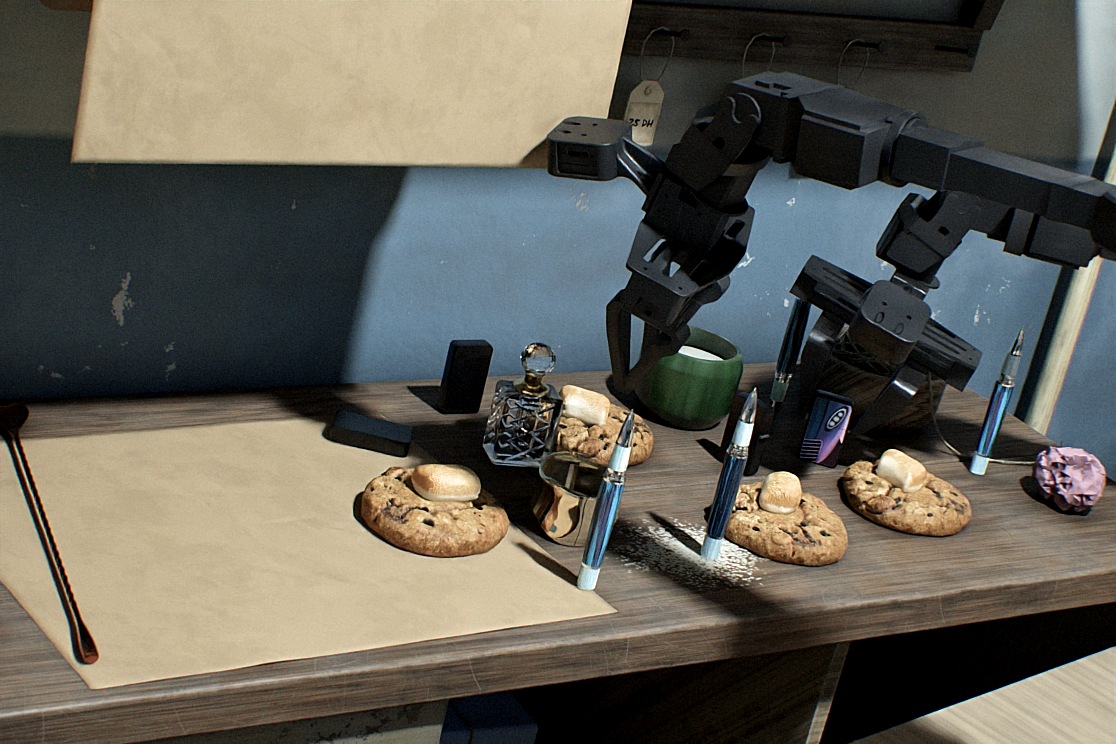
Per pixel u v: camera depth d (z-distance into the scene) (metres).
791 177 1.939
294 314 1.720
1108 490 1.912
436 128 1.476
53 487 1.504
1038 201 1.327
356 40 1.416
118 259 1.617
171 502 1.522
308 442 1.654
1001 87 2.032
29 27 1.503
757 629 1.564
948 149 1.352
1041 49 2.039
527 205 1.797
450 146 1.488
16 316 1.591
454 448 1.701
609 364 1.918
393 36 1.430
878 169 1.382
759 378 1.971
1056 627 1.956
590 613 1.510
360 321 1.757
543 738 1.970
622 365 1.520
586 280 1.864
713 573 1.605
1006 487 1.869
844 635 1.619
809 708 1.696
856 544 1.702
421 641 1.427
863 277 2.040
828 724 2.068
